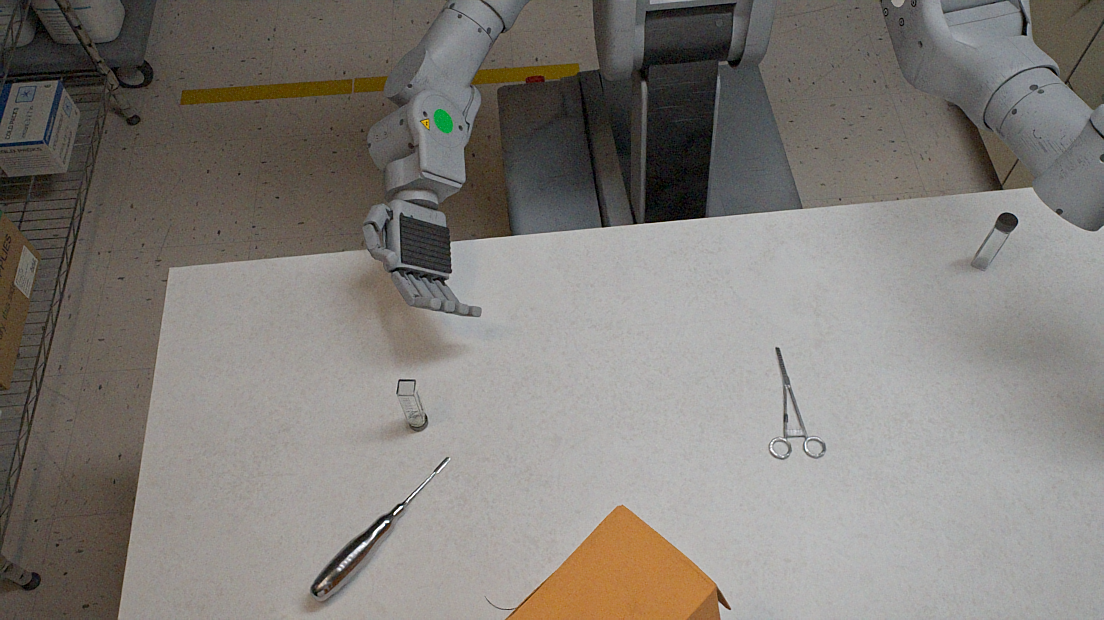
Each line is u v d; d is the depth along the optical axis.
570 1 2.443
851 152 2.157
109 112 2.260
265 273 1.157
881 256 1.155
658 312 1.118
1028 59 0.930
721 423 1.040
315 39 2.383
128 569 0.965
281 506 0.998
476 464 1.019
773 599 0.938
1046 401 1.048
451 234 2.052
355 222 2.074
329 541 0.977
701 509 0.988
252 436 1.041
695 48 1.222
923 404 1.048
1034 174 0.909
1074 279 1.133
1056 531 0.970
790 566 0.955
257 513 0.994
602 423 1.042
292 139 2.206
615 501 0.994
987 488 0.996
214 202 2.110
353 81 2.303
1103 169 0.843
